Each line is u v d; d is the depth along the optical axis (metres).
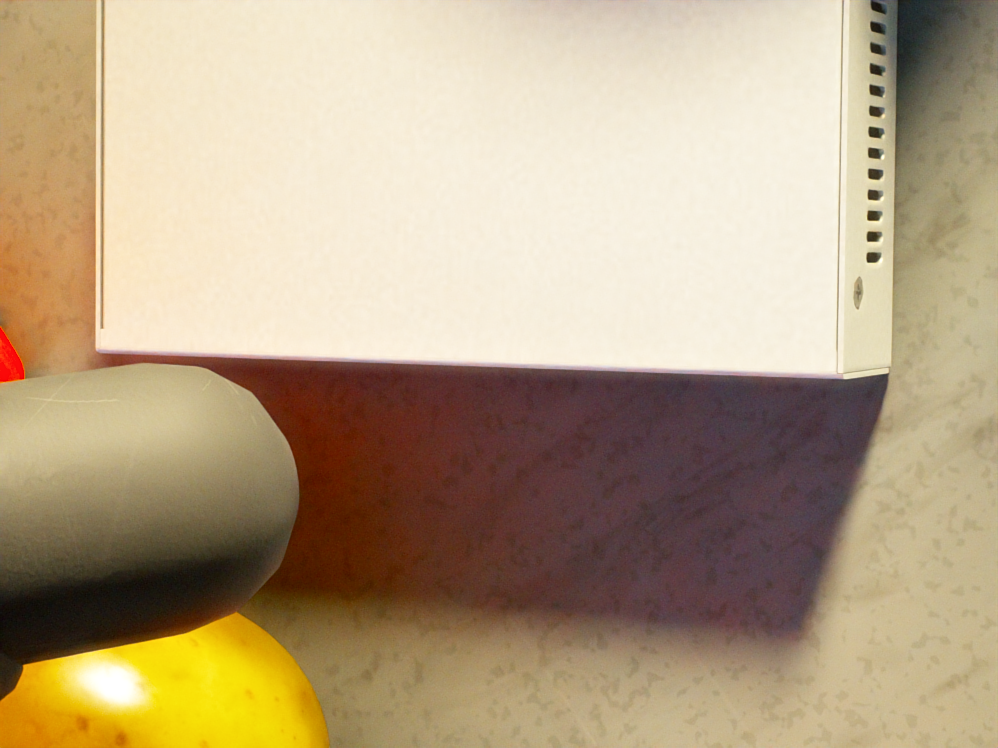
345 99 0.355
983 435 0.338
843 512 0.347
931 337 0.341
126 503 0.150
